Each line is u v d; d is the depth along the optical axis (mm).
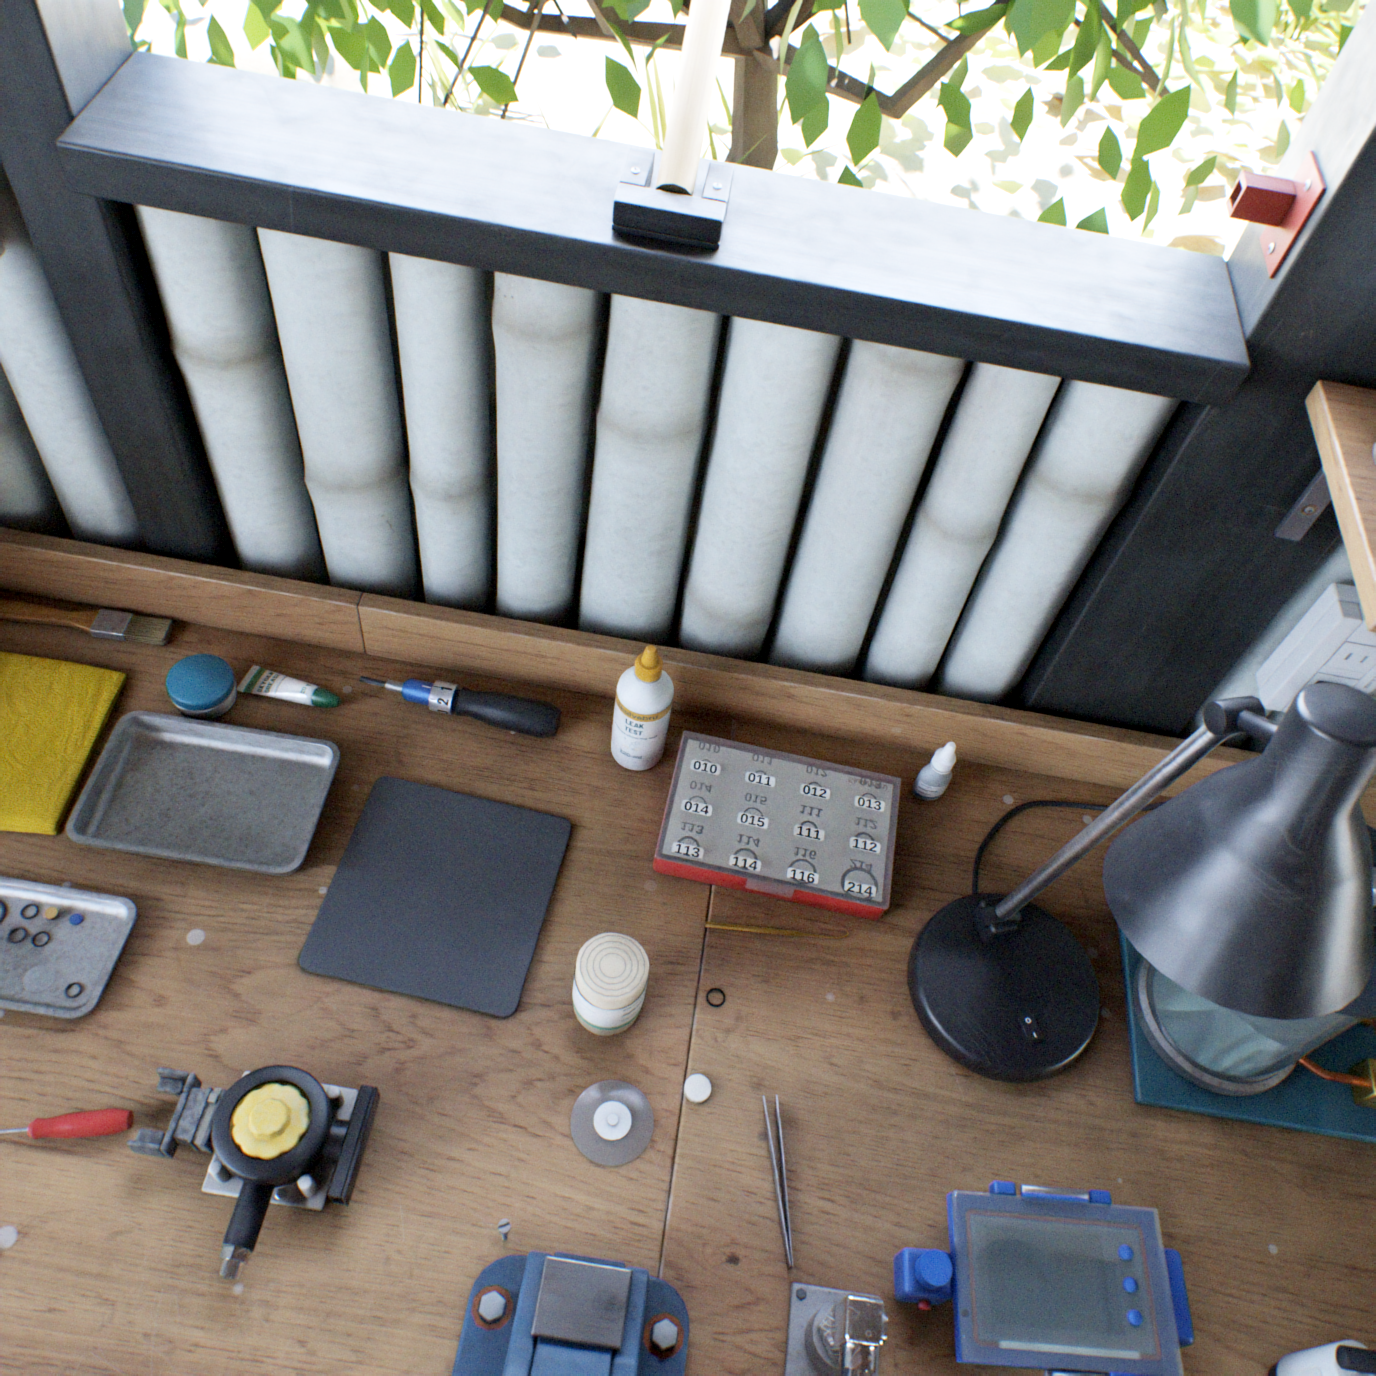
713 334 824
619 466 914
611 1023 883
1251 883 598
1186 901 621
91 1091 839
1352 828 592
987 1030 927
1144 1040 948
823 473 921
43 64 700
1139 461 855
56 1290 765
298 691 1038
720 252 728
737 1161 867
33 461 1025
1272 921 598
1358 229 679
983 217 790
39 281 850
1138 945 641
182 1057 860
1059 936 984
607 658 1048
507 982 919
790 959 966
